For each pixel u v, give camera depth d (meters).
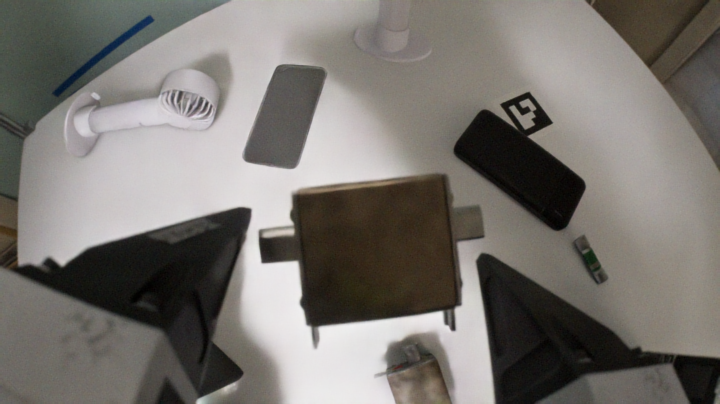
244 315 0.295
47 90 0.678
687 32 0.816
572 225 0.288
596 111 0.327
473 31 0.382
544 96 0.340
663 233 0.269
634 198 0.287
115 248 0.065
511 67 0.358
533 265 0.281
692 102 1.157
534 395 0.067
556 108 0.334
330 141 0.346
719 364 0.134
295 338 0.283
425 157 0.329
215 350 0.272
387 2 0.307
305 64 0.387
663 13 0.892
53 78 0.662
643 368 0.056
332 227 0.098
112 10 0.616
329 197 0.098
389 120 0.348
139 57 0.439
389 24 0.335
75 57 0.658
